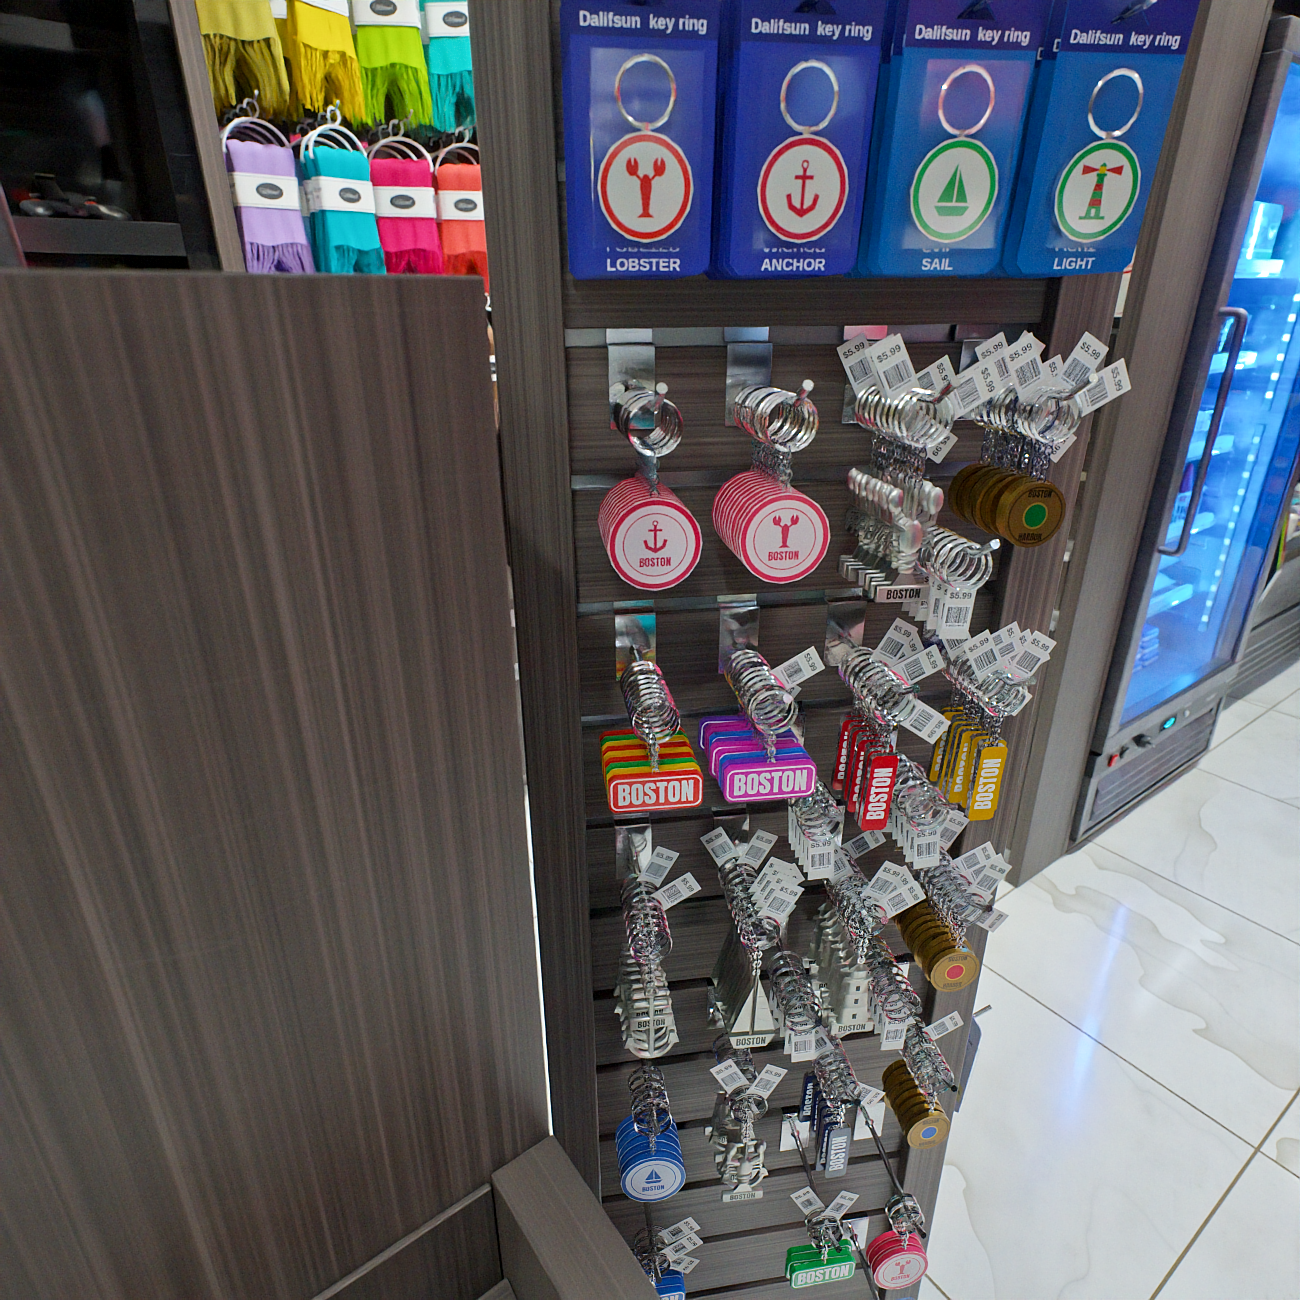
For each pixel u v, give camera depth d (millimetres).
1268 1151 1421
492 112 379
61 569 221
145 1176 293
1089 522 1673
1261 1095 1517
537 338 419
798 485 483
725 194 375
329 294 239
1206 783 2458
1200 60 1363
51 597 222
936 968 539
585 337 445
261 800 274
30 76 1614
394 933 324
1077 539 1701
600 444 456
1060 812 2039
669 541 397
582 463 459
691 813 572
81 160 1693
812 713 546
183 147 1456
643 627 501
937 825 496
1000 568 523
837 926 564
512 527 455
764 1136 705
